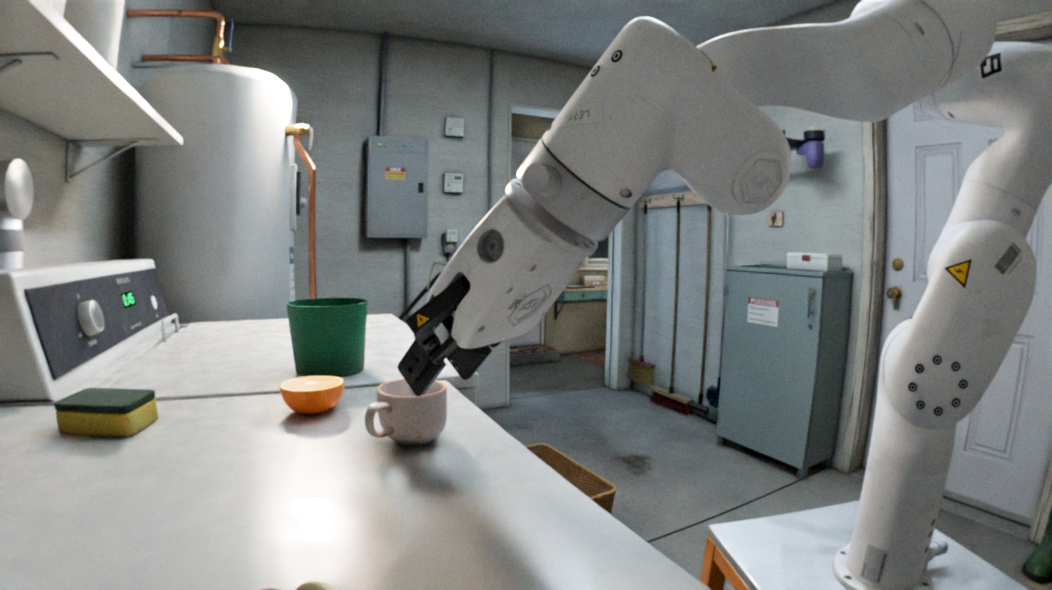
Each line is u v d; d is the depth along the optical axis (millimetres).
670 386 3459
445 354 365
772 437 2395
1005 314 328
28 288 459
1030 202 358
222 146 1161
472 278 325
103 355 646
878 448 471
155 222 1128
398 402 421
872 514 468
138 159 1140
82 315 583
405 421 423
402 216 2952
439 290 340
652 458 2610
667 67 260
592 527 311
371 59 2868
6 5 315
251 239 1252
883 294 2201
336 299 753
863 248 2179
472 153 3230
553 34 2952
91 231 1004
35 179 716
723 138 287
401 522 311
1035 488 1489
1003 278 326
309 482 357
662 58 260
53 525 239
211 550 252
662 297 3624
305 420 493
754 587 510
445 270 338
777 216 2654
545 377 4332
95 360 613
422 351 370
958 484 1811
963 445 1806
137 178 1147
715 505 2064
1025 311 323
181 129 1107
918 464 429
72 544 226
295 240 2797
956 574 457
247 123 1203
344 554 269
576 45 3125
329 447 428
